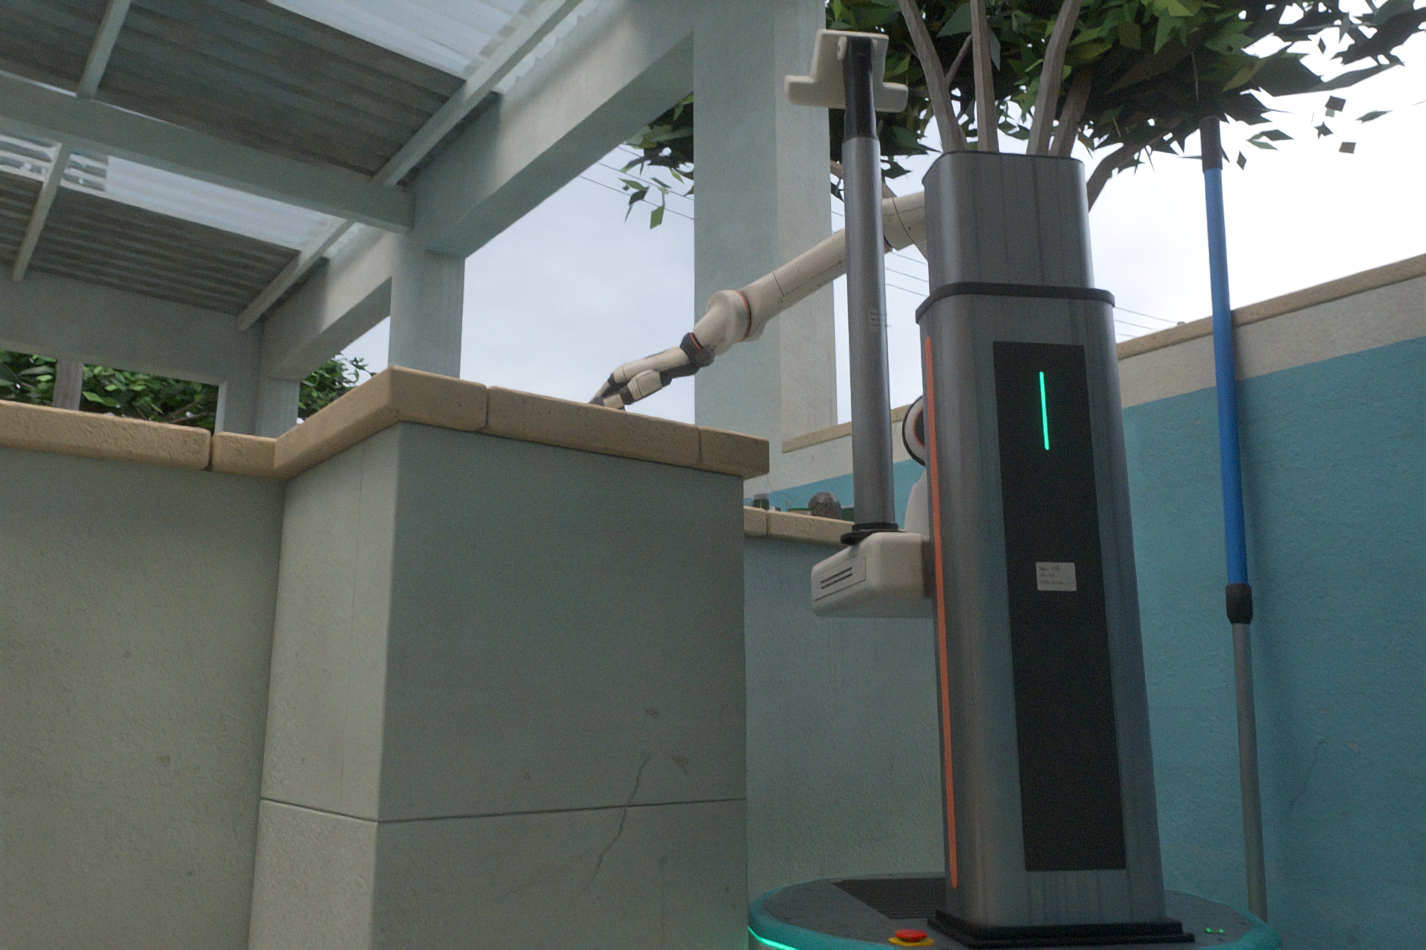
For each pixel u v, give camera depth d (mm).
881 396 1399
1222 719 1931
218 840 1292
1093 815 1170
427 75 4674
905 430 1539
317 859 1142
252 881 1307
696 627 1299
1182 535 2034
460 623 1117
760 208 3203
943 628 1251
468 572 1132
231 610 1345
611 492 1258
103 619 1259
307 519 1315
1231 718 1919
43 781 1197
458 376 5328
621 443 1248
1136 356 2157
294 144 5255
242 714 1332
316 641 1232
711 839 1261
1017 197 1338
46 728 1207
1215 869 1908
